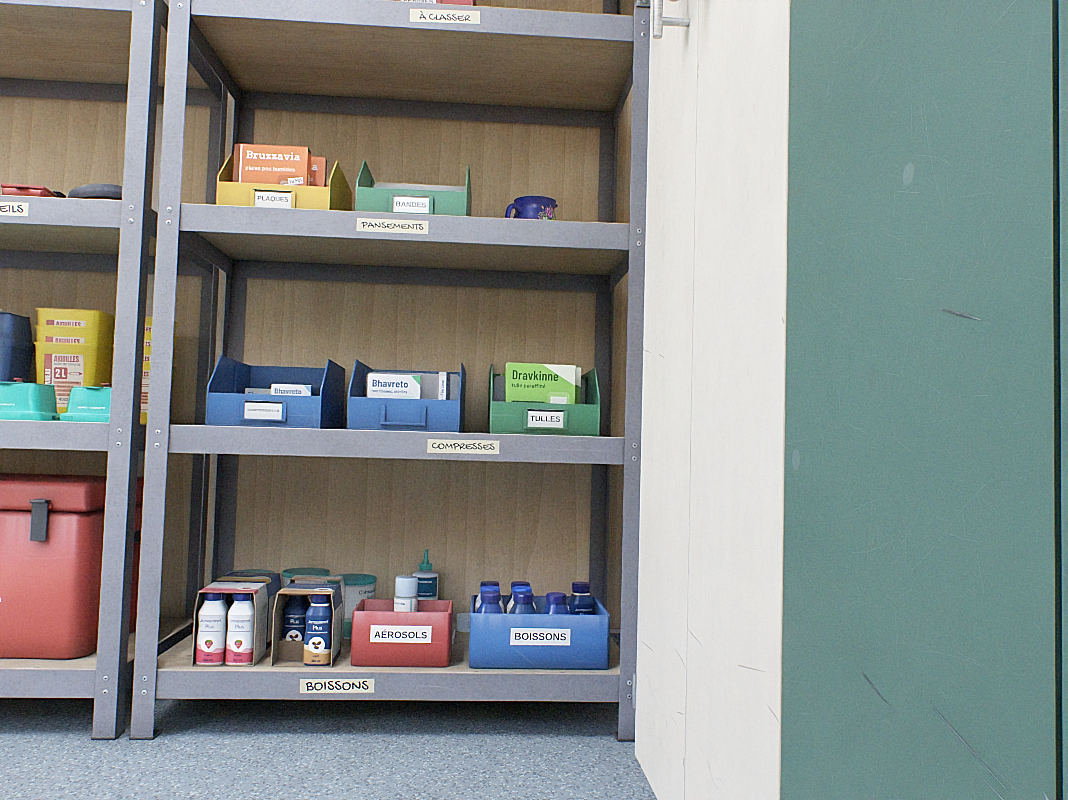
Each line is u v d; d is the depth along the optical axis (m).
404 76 1.882
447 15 1.580
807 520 0.581
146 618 1.483
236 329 1.960
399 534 1.965
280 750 1.441
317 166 1.691
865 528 0.494
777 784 0.649
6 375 1.738
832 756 0.529
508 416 1.612
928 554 0.424
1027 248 0.354
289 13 1.560
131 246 1.514
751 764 0.710
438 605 1.670
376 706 1.694
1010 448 0.361
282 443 1.519
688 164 1.000
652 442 1.158
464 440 1.541
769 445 0.691
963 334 0.399
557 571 1.986
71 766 1.347
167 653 1.596
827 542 0.546
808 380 0.587
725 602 0.798
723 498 0.815
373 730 1.553
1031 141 0.354
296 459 1.957
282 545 1.945
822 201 0.572
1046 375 0.340
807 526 0.580
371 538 1.960
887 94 0.483
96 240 1.807
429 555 1.967
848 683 0.509
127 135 1.524
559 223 1.575
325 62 1.823
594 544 1.992
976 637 0.381
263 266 1.968
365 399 1.591
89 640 1.563
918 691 0.429
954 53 0.415
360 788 1.293
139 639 1.481
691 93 0.997
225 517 1.937
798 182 0.617
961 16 0.409
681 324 1.010
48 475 1.773
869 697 0.482
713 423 0.858
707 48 0.929
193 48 1.763
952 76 0.416
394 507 1.967
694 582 0.913
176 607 1.921
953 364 0.407
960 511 0.397
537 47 1.727
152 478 1.496
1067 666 0.322
